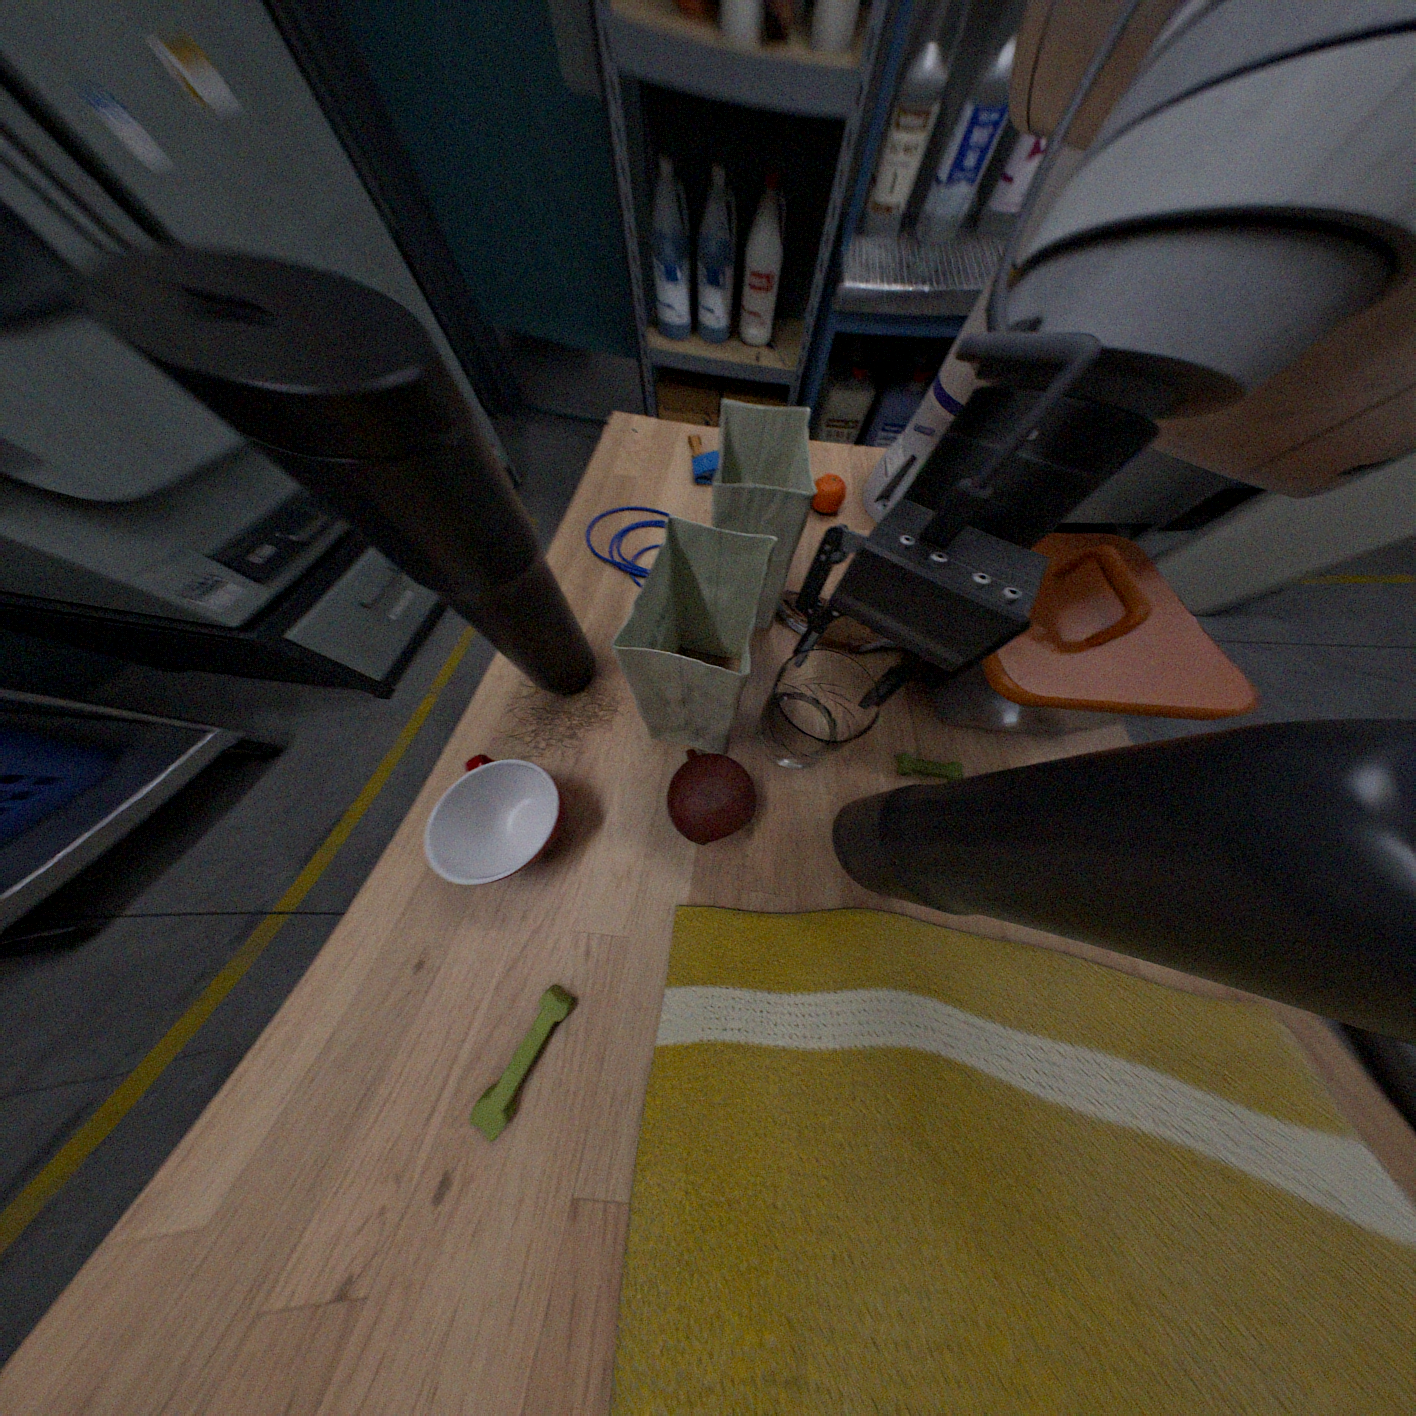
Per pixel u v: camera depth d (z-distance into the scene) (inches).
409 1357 7.02
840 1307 7.24
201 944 36.20
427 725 46.51
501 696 12.32
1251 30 3.86
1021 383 5.32
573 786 11.03
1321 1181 8.64
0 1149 31.93
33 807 34.63
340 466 5.01
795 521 9.85
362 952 9.00
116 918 37.11
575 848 10.21
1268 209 3.91
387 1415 6.88
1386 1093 37.61
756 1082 8.19
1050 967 9.57
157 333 4.49
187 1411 6.98
